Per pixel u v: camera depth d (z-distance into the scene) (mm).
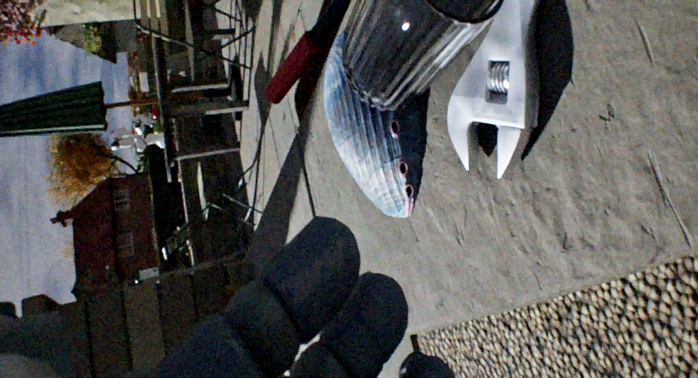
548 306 721
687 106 132
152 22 2435
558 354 708
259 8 2646
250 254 992
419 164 293
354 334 73
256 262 931
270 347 59
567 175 185
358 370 72
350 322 74
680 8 129
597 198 172
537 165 200
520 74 188
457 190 259
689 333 489
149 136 5193
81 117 2986
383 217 353
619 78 156
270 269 64
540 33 189
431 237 291
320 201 494
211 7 2931
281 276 63
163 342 1055
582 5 166
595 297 629
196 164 4783
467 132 228
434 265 292
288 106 2317
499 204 227
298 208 581
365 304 76
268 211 758
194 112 3086
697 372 479
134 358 1014
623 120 156
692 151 132
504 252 228
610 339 608
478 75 214
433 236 289
